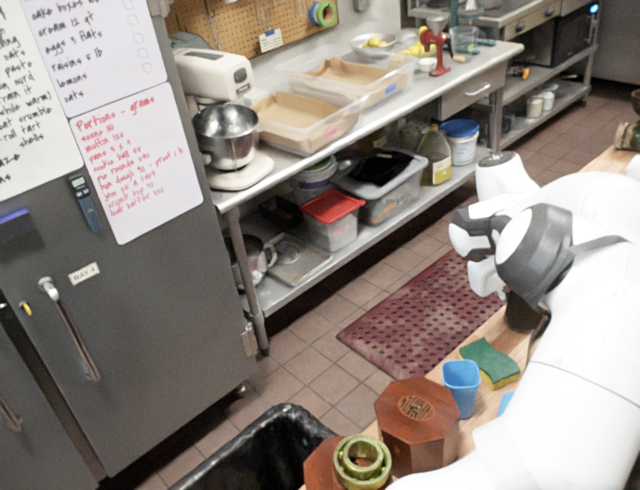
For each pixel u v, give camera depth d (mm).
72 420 1758
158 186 1584
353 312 2650
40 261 1443
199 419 2265
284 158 2174
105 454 1810
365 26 3223
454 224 997
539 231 590
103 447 1794
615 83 4296
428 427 918
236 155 1977
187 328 1847
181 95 1533
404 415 943
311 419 1210
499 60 2745
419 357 2375
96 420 1738
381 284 2781
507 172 1007
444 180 2979
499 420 536
